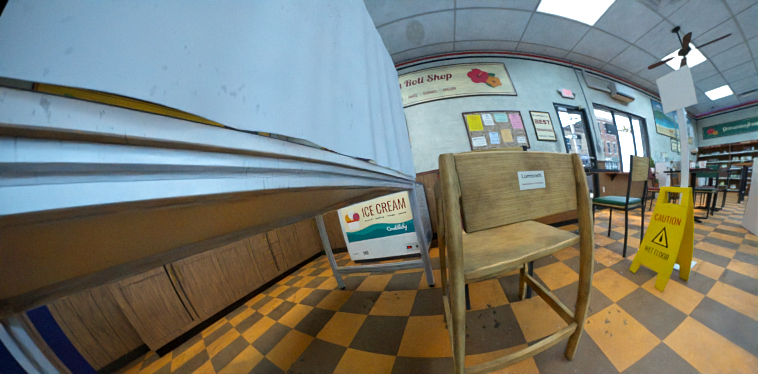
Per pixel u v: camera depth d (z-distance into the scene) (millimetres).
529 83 1577
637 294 347
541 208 268
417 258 1791
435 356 549
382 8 602
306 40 88
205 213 104
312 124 163
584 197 250
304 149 167
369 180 436
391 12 682
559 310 408
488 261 303
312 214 1045
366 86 332
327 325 773
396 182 693
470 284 1088
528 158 245
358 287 1296
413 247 1770
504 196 260
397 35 1071
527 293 769
